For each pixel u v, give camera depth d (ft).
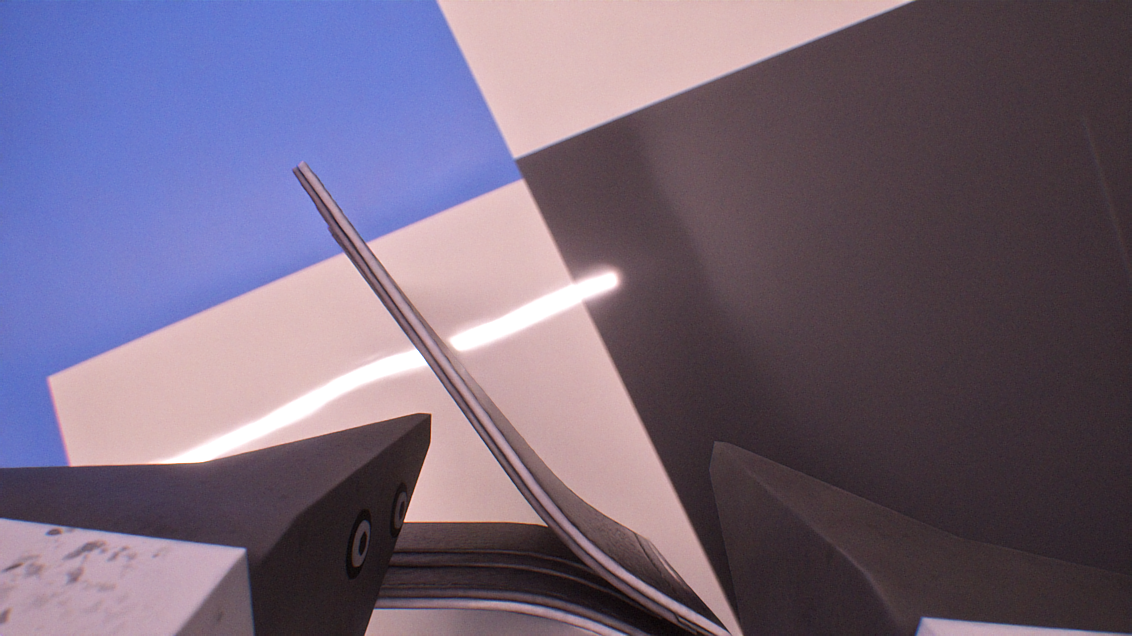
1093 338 0.562
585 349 0.555
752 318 0.564
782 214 0.589
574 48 0.632
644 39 0.635
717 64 0.629
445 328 0.559
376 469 0.251
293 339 0.555
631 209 0.589
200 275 0.569
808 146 0.607
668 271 0.574
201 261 0.572
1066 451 0.537
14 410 0.537
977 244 0.584
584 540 0.283
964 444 0.538
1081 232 0.588
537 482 0.300
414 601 0.276
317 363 0.550
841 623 0.181
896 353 0.557
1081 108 0.622
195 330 0.556
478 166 0.598
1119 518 0.523
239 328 0.557
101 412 0.537
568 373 0.550
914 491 0.528
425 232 0.581
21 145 0.600
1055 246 0.584
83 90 0.615
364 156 0.600
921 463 0.533
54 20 0.636
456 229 0.582
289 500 0.187
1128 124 0.618
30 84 0.617
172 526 0.165
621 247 0.579
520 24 0.638
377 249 0.576
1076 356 0.558
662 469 0.530
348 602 0.229
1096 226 0.590
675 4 0.646
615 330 0.560
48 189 0.589
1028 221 0.590
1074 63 0.635
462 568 0.328
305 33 0.633
